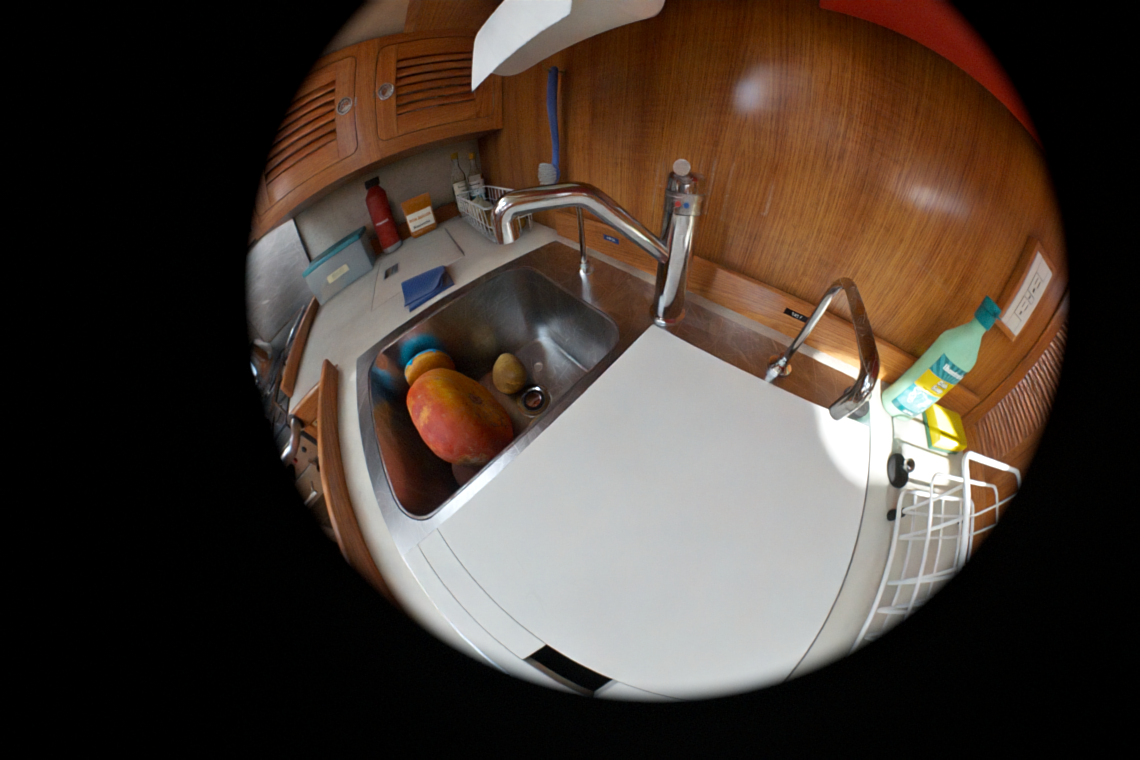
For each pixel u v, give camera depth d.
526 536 0.079
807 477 0.127
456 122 0.326
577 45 0.229
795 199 0.218
